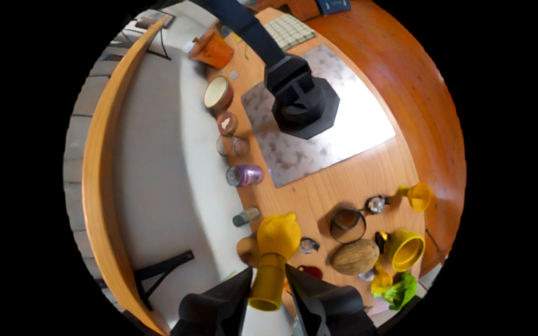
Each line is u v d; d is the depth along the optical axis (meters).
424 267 0.449
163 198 0.270
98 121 0.063
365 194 0.290
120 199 0.175
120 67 0.079
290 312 0.395
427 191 0.616
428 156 0.606
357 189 0.301
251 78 0.462
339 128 0.311
